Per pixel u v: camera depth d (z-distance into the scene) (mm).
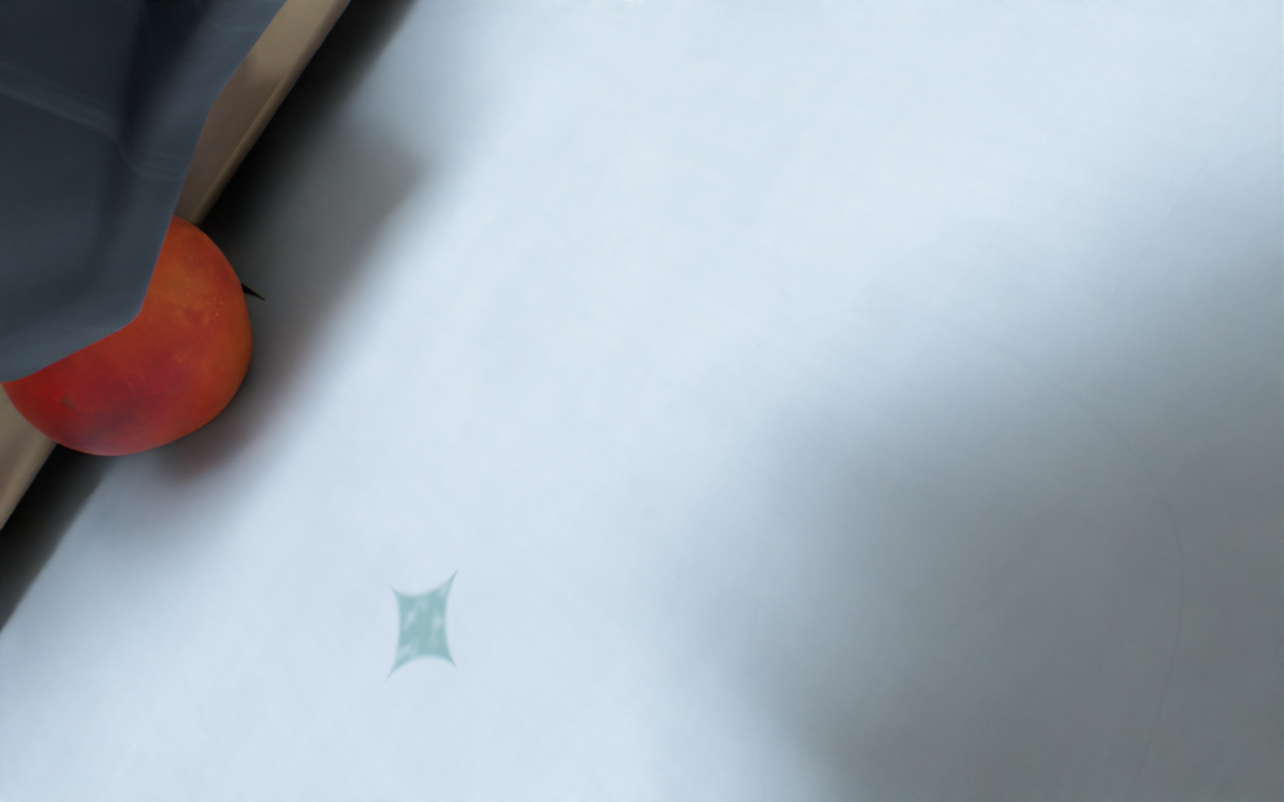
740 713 180
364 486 267
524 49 308
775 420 201
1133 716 145
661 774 184
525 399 245
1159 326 165
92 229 78
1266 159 166
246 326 311
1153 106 181
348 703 238
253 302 341
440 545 242
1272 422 150
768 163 230
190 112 63
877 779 162
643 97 265
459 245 286
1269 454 148
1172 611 147
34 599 348
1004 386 176
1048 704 152
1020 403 173
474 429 251
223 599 283
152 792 267
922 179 204
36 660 330
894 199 206
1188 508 152
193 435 329
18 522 379
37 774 303
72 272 83
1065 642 154
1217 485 150
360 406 283
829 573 181
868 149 215
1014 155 194
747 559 192
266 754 247
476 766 209
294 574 269
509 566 226
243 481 301
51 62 60
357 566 256
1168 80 181
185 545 306
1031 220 186
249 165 386
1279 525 144
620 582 207
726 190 234
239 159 345
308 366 306
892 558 175
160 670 287
